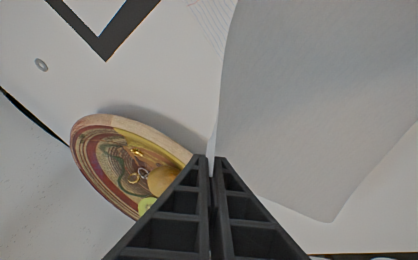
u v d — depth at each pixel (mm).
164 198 90
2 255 621
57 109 641
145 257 70
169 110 498
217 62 398
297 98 170
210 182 110
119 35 436
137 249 71
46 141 722
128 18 410
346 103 200
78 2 428
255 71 137
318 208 289
